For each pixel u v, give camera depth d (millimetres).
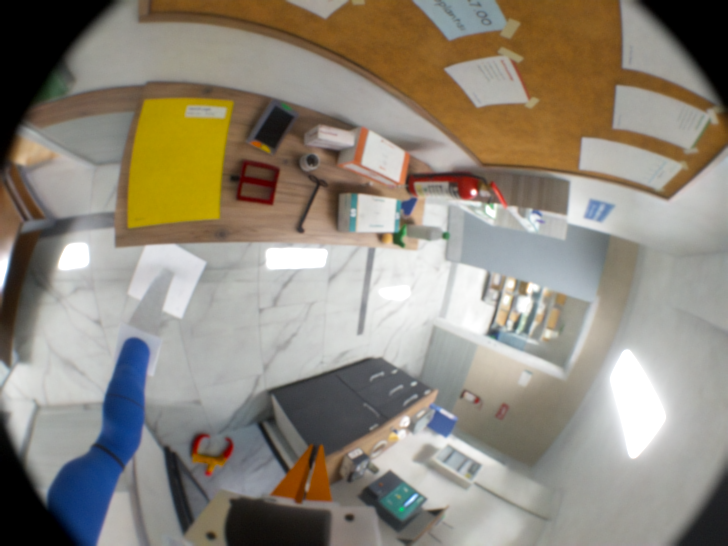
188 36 104
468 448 1759
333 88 387
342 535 74
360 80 351
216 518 62
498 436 2685
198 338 1221
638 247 1306
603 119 197
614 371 1379
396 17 152
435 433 1965
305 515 75
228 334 1381
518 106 308
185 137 306
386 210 734
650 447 357
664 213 323
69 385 413
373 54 251
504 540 750
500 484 1298
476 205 1078
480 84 282
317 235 659
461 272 3661
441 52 220
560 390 2077
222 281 1266
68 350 444
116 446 141
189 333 1167
